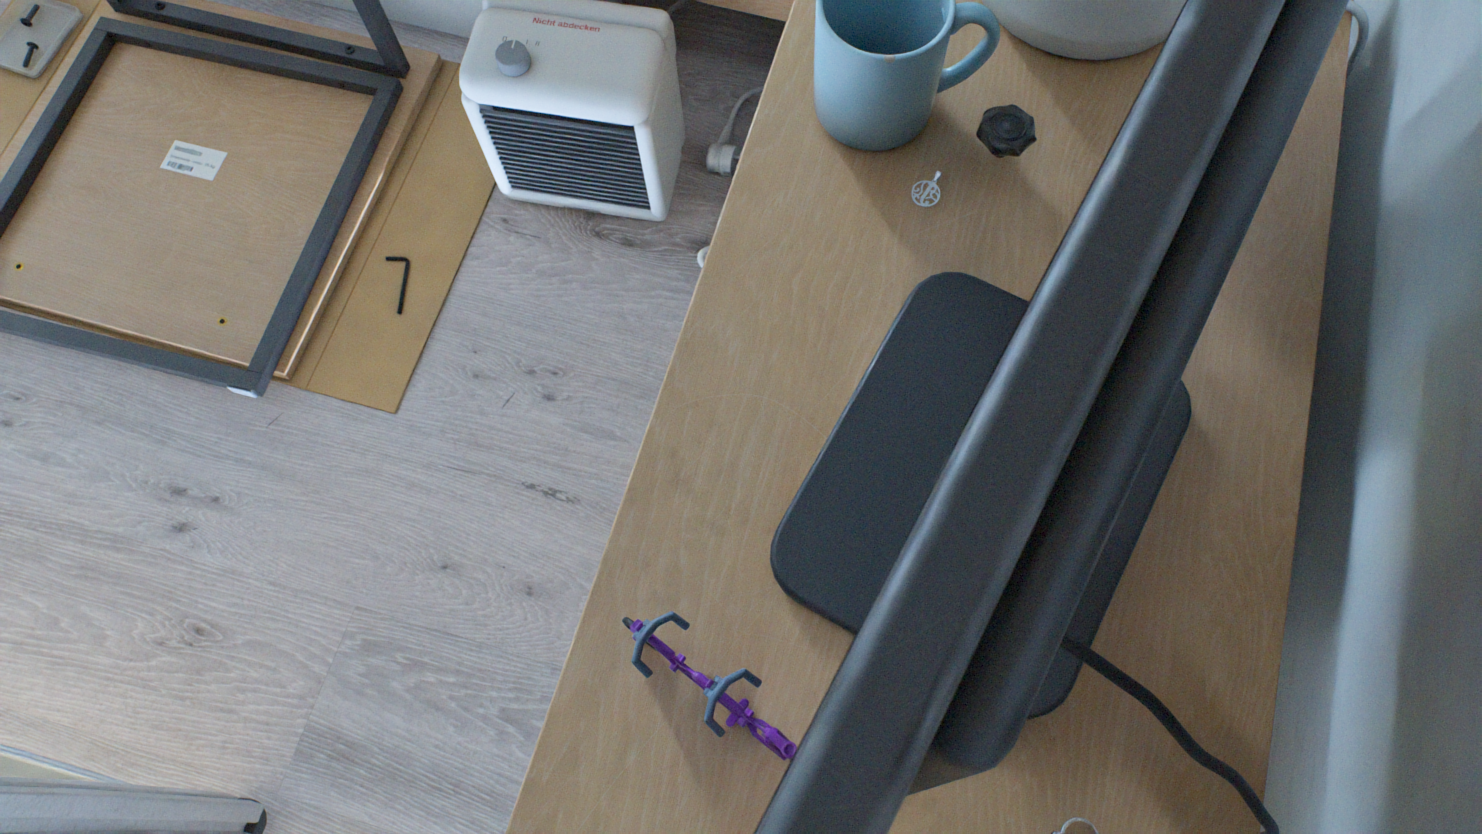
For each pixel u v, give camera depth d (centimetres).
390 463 119.4
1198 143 23.6
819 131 72.6
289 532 116.7
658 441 64.8
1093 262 22.6
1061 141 72.1
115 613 113.7
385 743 108.7
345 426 121.0
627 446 119.8
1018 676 27.5
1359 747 56.4
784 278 68.6
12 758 86.1
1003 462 21.0
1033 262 68.9
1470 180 60.5
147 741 109.0
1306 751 62.3
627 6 113.3
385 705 110.1
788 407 65.5
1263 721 58.6
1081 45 71.8
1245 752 58.1
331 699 110.3
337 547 116.0
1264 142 33.2
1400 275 66.3
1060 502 29.1
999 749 27.2
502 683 110.7
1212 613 60.8
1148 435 30.2
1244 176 32.7
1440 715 49.9
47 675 111.4
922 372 64.8
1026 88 73.7
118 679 111.2
